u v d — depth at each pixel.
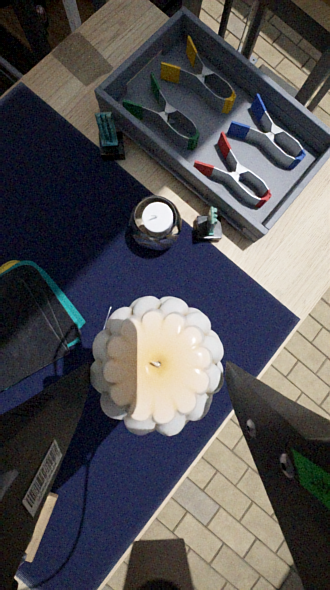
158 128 0.370
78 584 0.312
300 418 0.074
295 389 1.062
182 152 0.369
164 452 0.336
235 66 0.367
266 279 0.375
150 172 0.379
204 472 0.999
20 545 0.070
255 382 0.098
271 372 1.062
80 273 0.354
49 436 0.082
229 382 0.116
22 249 0.351
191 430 0.342
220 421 0.346
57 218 0.360
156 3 0.783
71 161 0.370
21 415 0.074
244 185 0.371
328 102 1.228
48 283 0.344
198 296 0.363
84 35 0.395
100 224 0.364
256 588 0.967
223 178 0.362
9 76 1.117
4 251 0.349
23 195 0.360
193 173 0.331
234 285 0.369
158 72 0.380
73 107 0.381
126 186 0.372
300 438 0.067
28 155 0.366
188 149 0.370
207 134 0.375
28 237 0.354
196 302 0.362
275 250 0.381
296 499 0.070
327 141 0.362
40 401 0.083
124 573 0.939
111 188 0.370
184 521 0.973
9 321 0.320
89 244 0.359
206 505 0.986
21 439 0.068
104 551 0.318
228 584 0.962
